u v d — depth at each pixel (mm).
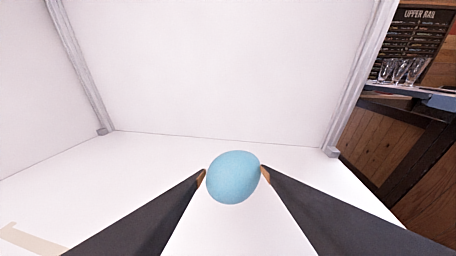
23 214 294
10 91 401
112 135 699
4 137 396
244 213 307
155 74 553
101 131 684
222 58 476
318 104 488
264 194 355
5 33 376
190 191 93
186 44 476
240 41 440
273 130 574
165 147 583
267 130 580
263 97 515
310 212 52
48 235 256
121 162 486
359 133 1180
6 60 386
